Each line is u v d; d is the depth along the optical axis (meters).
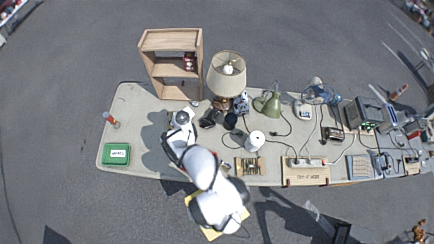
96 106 2.168
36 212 1.534
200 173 0.524
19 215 1.476
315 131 1.192
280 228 1.548
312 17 3.106
